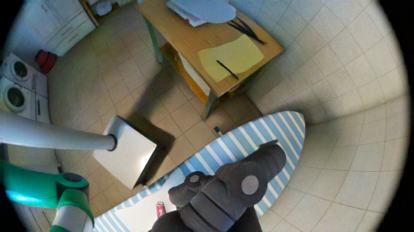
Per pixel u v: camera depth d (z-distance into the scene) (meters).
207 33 0.652
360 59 0.280
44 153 0.856
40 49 1.083
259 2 0.588
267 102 1.207
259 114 1.406
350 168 0.265
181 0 0.545
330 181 0.317
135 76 1.422
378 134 0.199
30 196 0.075
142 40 1.562
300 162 0.595
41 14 0.537
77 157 1.129
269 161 0.061
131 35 1.583
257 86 1.198
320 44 0.454
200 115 1.360
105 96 1.340
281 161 0.062
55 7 0.679
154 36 1.068
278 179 0.417
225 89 0.574
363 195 0.138
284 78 0.849
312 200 0.323
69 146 0.461
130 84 1.394
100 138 0.751
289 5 0.453
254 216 0.056
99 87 1.362
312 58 0.552
